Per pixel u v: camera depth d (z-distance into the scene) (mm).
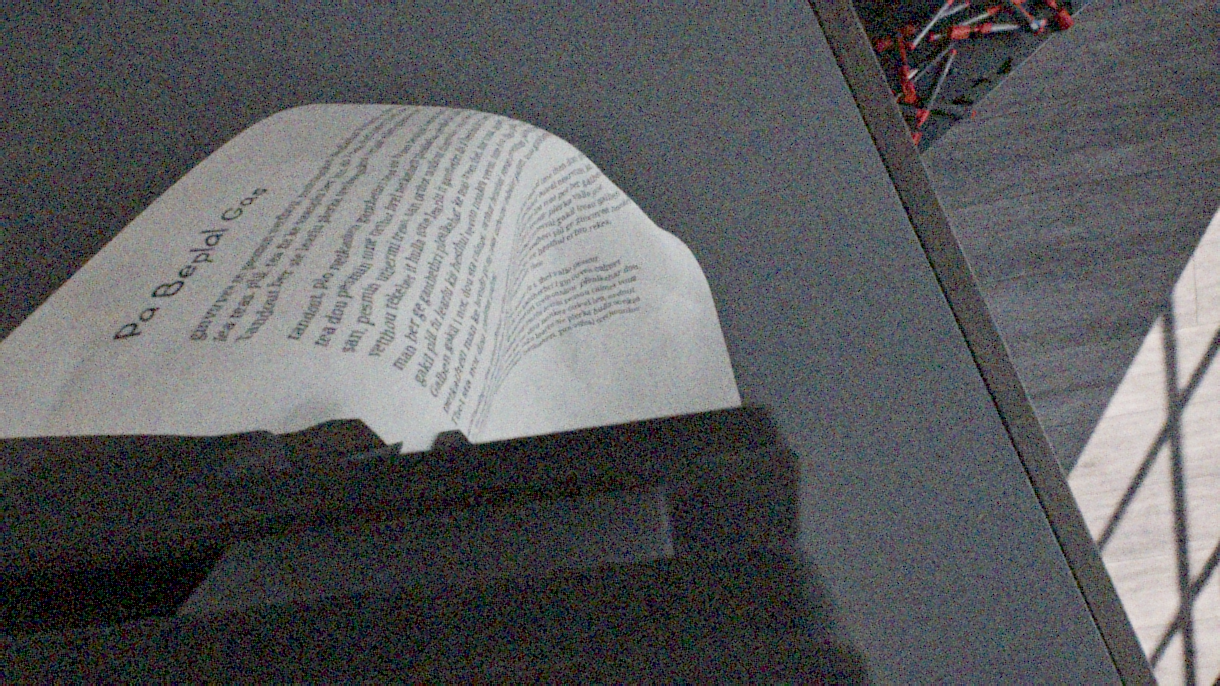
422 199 142
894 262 257
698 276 257
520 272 211
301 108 199
